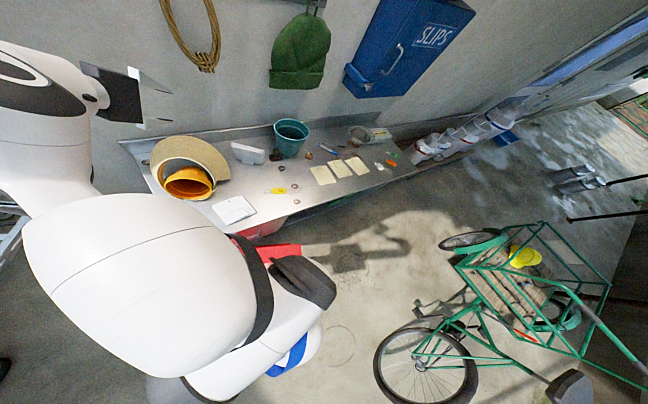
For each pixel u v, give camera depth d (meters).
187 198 0.674
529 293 1.571
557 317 1.457
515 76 1.508
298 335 0.185
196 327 0.103
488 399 1.507
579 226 3.078
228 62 0.538
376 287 1.631
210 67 0.490
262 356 0.164
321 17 0.521
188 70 0.517
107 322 0.095
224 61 0.531
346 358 1.342
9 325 0.971
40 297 1.043
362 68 0.688
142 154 0.715
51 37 0.365
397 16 0.526
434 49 0.671
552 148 4.179
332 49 0.630
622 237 3.353
